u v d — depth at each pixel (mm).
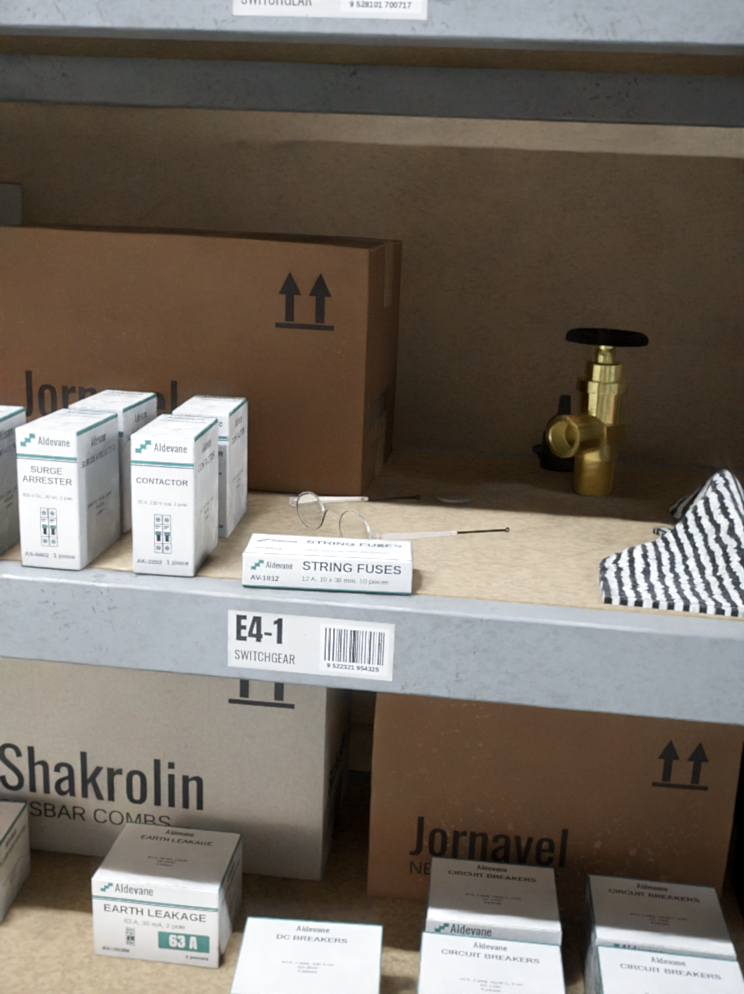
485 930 888
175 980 918
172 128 1211
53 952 945
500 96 1039
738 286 1181
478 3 589
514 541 836
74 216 1250
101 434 744
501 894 927
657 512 939
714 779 977
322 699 1011
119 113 1213
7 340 951
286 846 1055
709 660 671
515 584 738
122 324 929
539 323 1217
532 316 1216
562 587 736
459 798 1004
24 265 930
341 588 707
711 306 1190
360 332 901
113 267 918
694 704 679
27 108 1224
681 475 1082
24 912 996
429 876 1029
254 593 701
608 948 864
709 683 674
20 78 1089
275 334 911
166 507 711
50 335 943
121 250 914
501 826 1007
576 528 879
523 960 846
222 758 1038
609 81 1024
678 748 972
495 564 778
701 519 797
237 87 1066
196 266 907
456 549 809
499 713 978
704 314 1193
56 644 723
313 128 1192
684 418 1225
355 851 1114
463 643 688
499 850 1014
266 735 1026
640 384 1221
